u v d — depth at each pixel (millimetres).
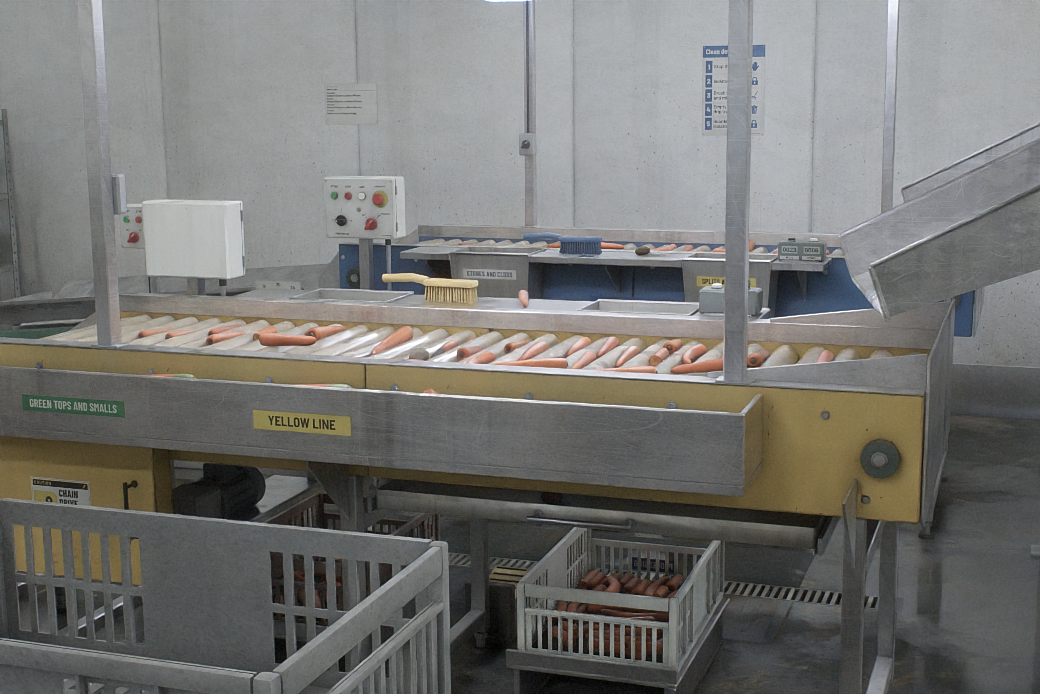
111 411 3116
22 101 8275
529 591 3572
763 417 2844
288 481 4100
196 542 1681
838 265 4923
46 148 8275
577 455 2778
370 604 1399
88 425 3143
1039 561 4731
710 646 3908
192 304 4116
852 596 2846
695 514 3152
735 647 4033
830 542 4950
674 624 3464
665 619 3746
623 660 3532
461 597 4426
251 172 7865
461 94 7393
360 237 5318
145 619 1723
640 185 7163
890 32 5477
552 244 5702
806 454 2828
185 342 3772
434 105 7451
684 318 3656
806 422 2817
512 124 7329
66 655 1281
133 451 3262
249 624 1676
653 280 5147
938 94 6630
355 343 3691
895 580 3594
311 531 1628
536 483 3027
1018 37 6478
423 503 3186
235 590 1675
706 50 6943
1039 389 6697
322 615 1642
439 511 3176
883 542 3586
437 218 7550
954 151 6649
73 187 8259
